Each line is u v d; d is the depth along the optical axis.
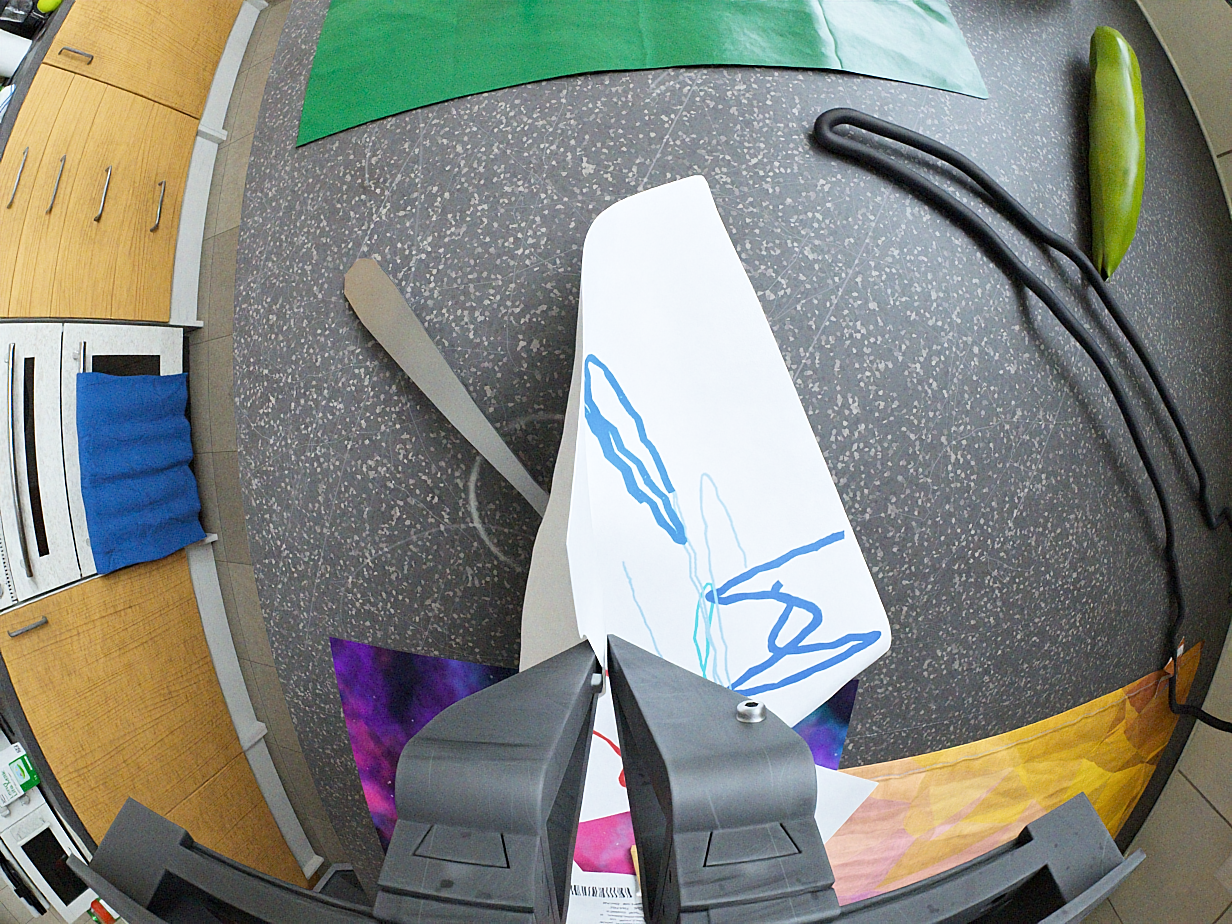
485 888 0.050
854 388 0.174
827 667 0.162
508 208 0.183
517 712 0.082
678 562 0.178
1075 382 0.159
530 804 0.060
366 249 0.191
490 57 0.176
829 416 0.176
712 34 0.163
